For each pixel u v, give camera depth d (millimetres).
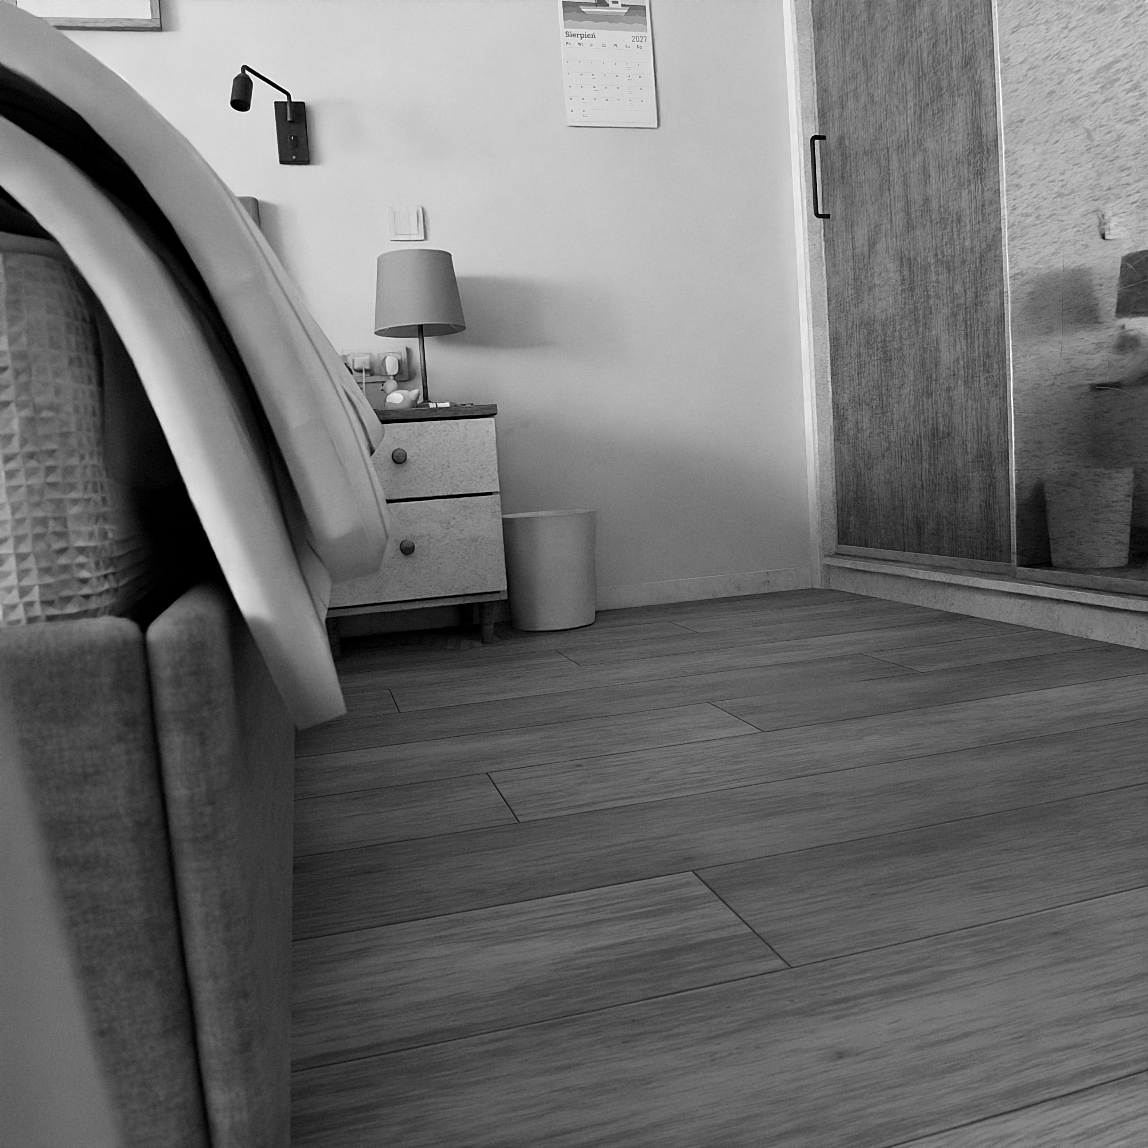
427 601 2158
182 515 729
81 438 435
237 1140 408
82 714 378
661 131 2574
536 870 952
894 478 2436
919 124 2197
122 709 383
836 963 737
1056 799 1036
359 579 2099
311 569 497
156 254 429
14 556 416
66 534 428
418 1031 685
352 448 464
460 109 2436
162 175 404
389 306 2230
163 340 400
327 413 438
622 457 2624
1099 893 815
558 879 928
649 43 2539
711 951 770
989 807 1029
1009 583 2006
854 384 2568
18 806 77
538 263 2520
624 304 2589
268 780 629
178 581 716
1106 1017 638
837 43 2476
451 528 2141
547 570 2329
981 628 2013
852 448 2609
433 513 2128
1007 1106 560
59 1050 80
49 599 424
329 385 463
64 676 376
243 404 450
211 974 400
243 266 413
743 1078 607
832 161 2558
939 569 2280
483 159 2461
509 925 839
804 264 2668
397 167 2409
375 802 1187
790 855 945
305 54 2330
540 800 1155
